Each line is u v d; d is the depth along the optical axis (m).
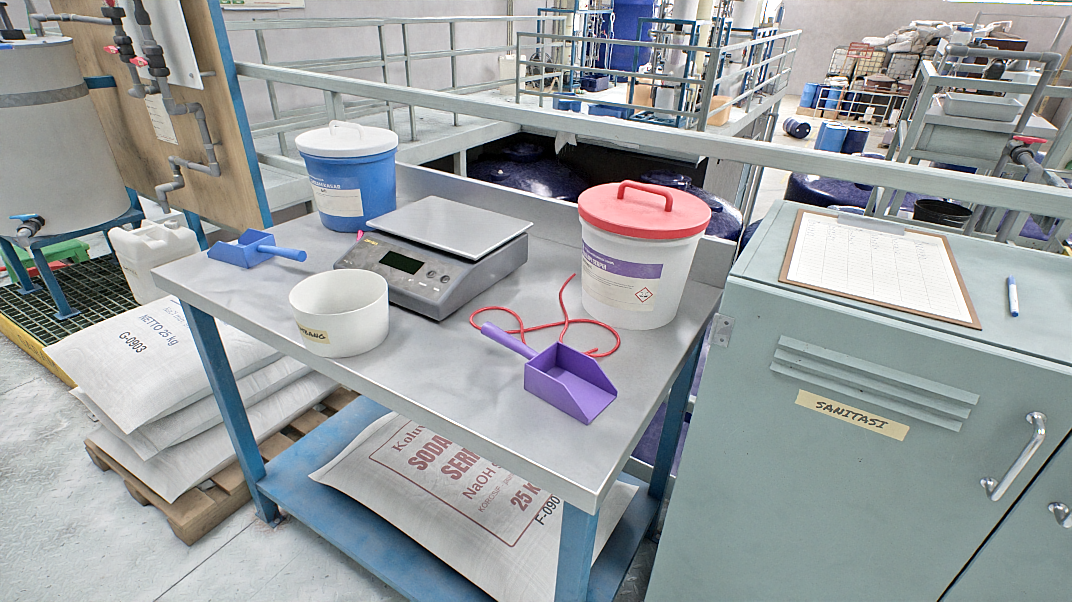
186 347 1.351
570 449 0.670
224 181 1.958
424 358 0.823
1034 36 21.570
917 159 2.576
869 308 0.653
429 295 0.898
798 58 26.145
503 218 1.083
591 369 0.768
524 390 0.765
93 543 1.379
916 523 0.718
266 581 1.309
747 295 0.706
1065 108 21.291
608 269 0.862
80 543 1.377
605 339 0.887
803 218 0.906
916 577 0.754
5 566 1.317
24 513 1.447
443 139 5.258
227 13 4.502
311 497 1.329
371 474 1.267
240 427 1.270
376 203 1.211
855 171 0.936
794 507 0.813
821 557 0.827
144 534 1.406
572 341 0.878
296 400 1.637
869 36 24.337
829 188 6.626
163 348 1.333
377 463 1.290
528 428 0.699
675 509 0.952
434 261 0.954
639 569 1.373
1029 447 0.575
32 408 1.796
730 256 1.020
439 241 0.973
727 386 0.783
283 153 4.294
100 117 2.271
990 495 0.621
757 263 0.753
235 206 1.994
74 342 1.349
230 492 1.434
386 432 1.392
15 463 1.593
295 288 0.834
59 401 1.830
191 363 1.329
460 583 1.151
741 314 0.722
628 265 0.840
